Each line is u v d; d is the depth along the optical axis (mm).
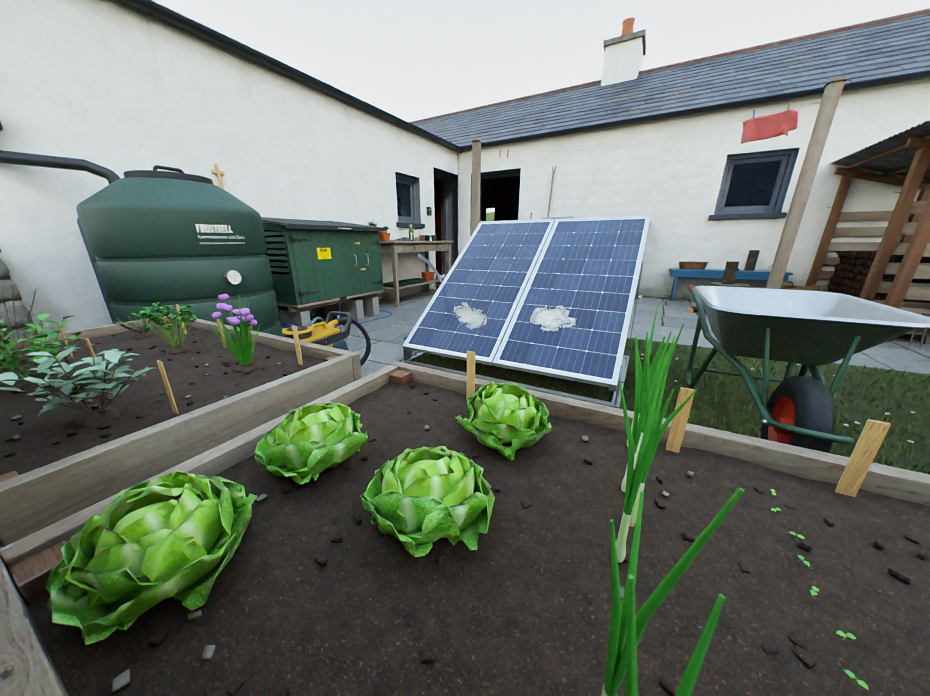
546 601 366
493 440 581
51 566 377
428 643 327
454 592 373
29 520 510
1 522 487
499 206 10052
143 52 2326
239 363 1104
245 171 3016
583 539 443
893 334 1105
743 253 4465
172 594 341
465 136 6316
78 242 2205
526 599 367
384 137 4412
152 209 1777
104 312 2364
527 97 7143
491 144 5552
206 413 706
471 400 654
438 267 6949
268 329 2404
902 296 2692
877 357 2440
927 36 3939
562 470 578
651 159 4666
